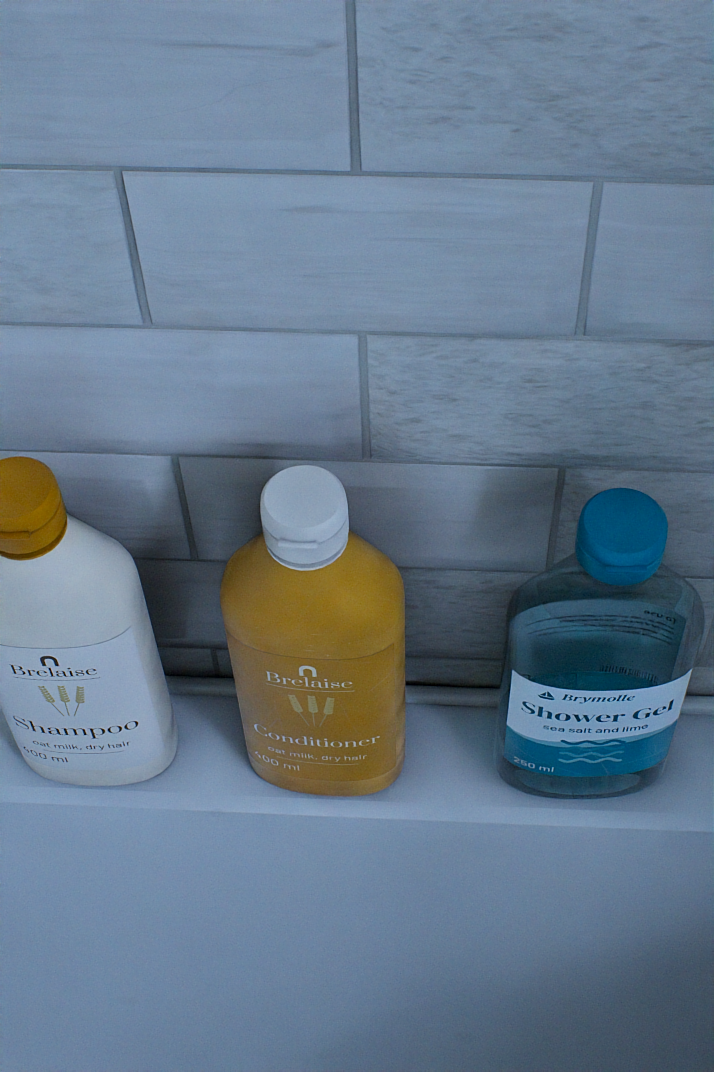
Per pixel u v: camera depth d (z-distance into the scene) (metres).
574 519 0.656
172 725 0.742
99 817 0.759
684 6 0.447
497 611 0.715
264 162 0.505
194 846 0.775
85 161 0.510
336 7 0.455
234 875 0.798
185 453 0.635
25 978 0.920
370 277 0.544
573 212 0.516
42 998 0.940
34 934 0.872
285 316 0.563
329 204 0.517
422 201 0.514
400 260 0.537
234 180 0.513
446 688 0.770
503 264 0.535
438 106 0.481
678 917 0.807
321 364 0.583
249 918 0.838
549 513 0.655
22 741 0.724
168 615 0.734
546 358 0.574
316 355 0.579
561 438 0.610
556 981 0.880
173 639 0.752
